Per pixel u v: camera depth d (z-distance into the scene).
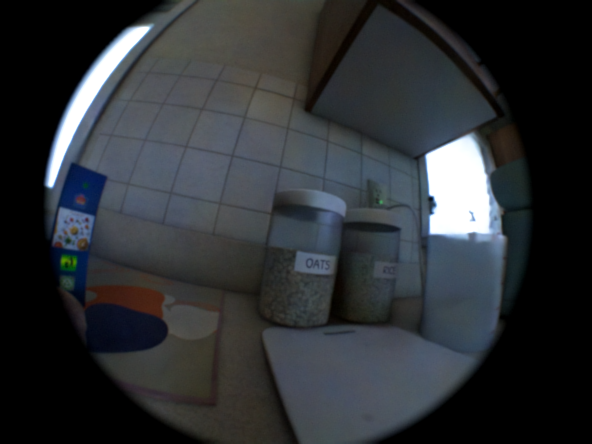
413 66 0.233
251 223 0.354
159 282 0.241
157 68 0.340
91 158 0.270
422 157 0.535
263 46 0.449
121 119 0.301
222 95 0.378
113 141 0.291
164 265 0.284
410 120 0.371
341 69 0.289
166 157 0.324
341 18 0.252
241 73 0.402
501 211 0.796
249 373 0.103
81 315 0.057
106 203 0.274
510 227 0.226
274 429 0.056
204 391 0.072
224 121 0.370
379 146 0.483
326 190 0.409
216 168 0.351
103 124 0.292
